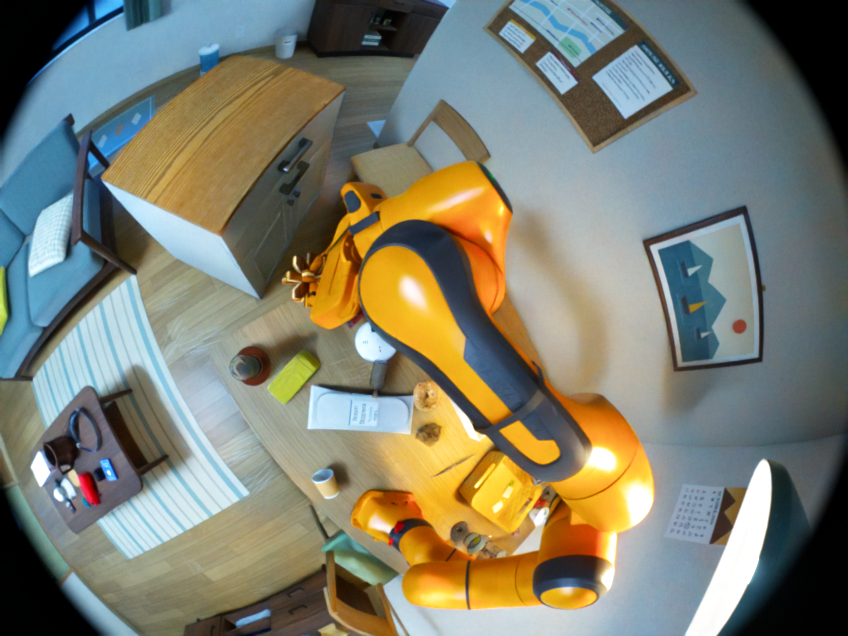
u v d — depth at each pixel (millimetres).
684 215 525
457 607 255
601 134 621
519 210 1106
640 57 322
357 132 1612
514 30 555
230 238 572
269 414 551
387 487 643
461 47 761
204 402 961
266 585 791
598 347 1099
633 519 147
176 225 516
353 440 633
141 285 857
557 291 1165
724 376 538
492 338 159
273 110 591
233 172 523
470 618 627
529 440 160
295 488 1078
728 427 523
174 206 436
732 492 328
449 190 229
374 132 1674
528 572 236
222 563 719
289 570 900
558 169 846
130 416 705
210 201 488
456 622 626
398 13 1425
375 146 1627
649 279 750
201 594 525
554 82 618
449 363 172
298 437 571
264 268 1023
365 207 285
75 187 294
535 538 949
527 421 156
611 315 969
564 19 399
